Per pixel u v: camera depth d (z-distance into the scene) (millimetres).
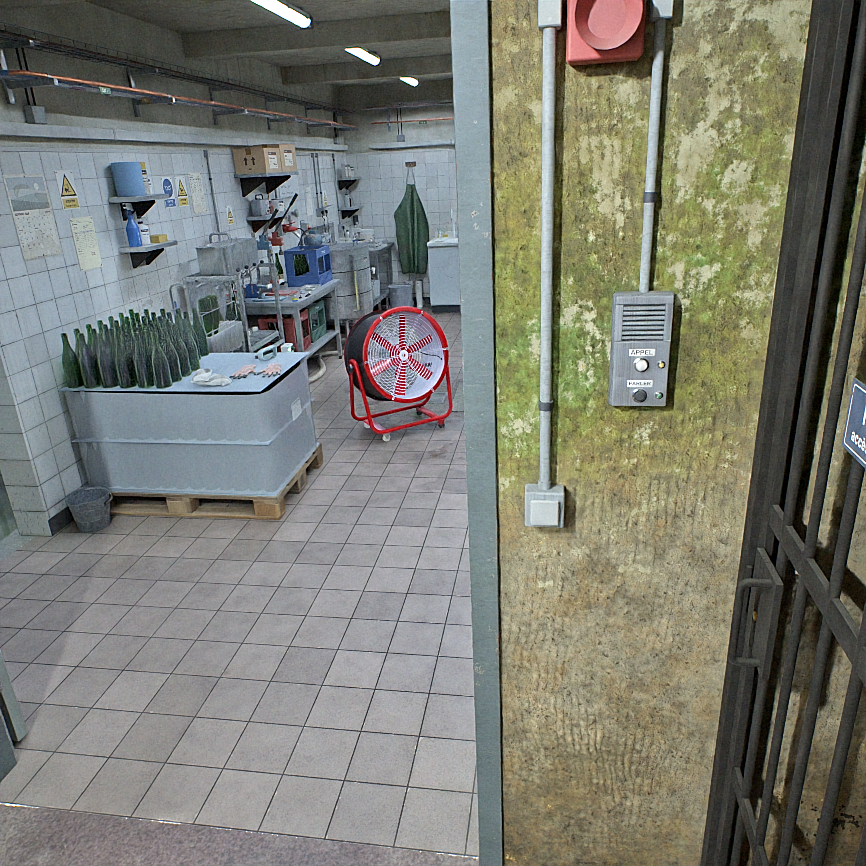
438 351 5046
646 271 1129
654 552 1330
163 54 4839
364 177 9171
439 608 3022
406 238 9302
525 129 1099
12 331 3509
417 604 3058
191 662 2764
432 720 2415
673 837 1593
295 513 3929
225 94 5760
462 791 2136
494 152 1118
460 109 1093
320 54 6265
